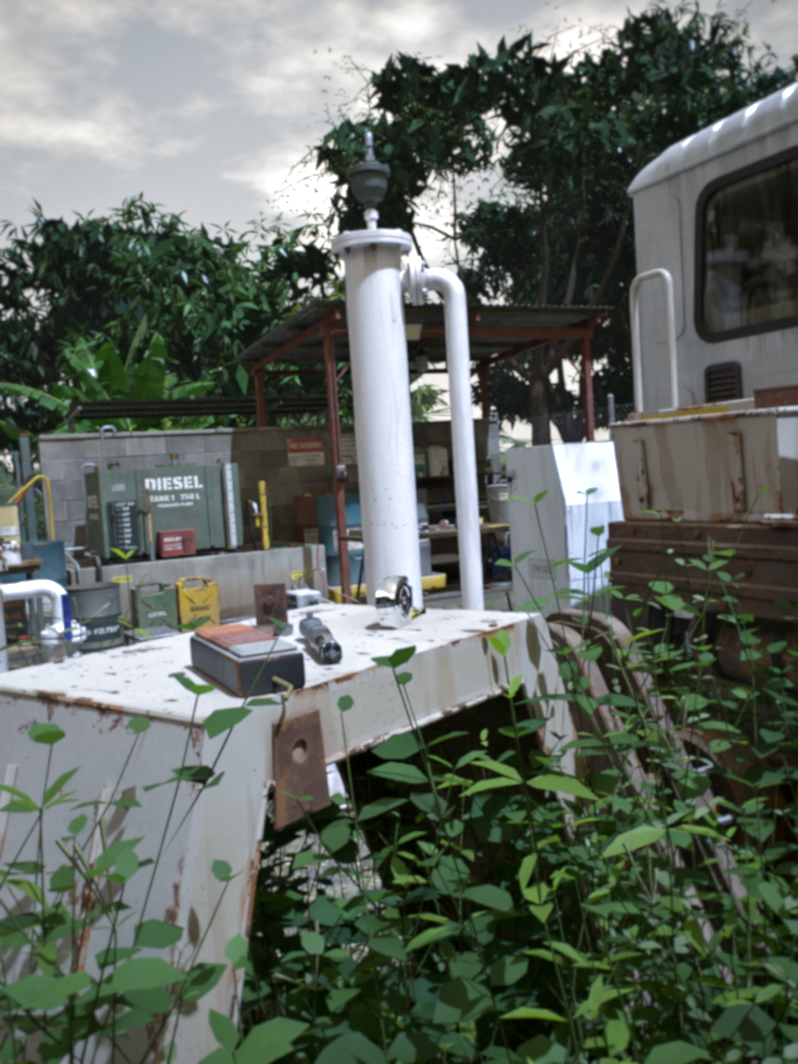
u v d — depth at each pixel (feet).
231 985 3.705
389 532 12.578
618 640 7.508
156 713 3.796
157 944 2.919
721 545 7.679
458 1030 5.243
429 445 36.388
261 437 33.387
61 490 30.474
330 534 30.638
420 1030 3.740
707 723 5.380
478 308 29.385
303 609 6.487
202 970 2.758
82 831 3.962
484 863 7.032
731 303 13.329
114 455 31.175
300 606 15.702
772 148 10.518
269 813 11.948
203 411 39.168
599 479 17.279
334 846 3.823
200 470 28.859
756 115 10.696
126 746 3.882
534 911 3.112
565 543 16.923
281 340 31.301
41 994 2.335
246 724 3.779
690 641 8.846
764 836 5.024
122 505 27.785
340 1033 4.413
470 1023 4.677
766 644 8.032
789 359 10.544
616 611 8.964
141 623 26.183
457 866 3.373
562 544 17.007
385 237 12.220
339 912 4.624
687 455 8.158
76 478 30.677
